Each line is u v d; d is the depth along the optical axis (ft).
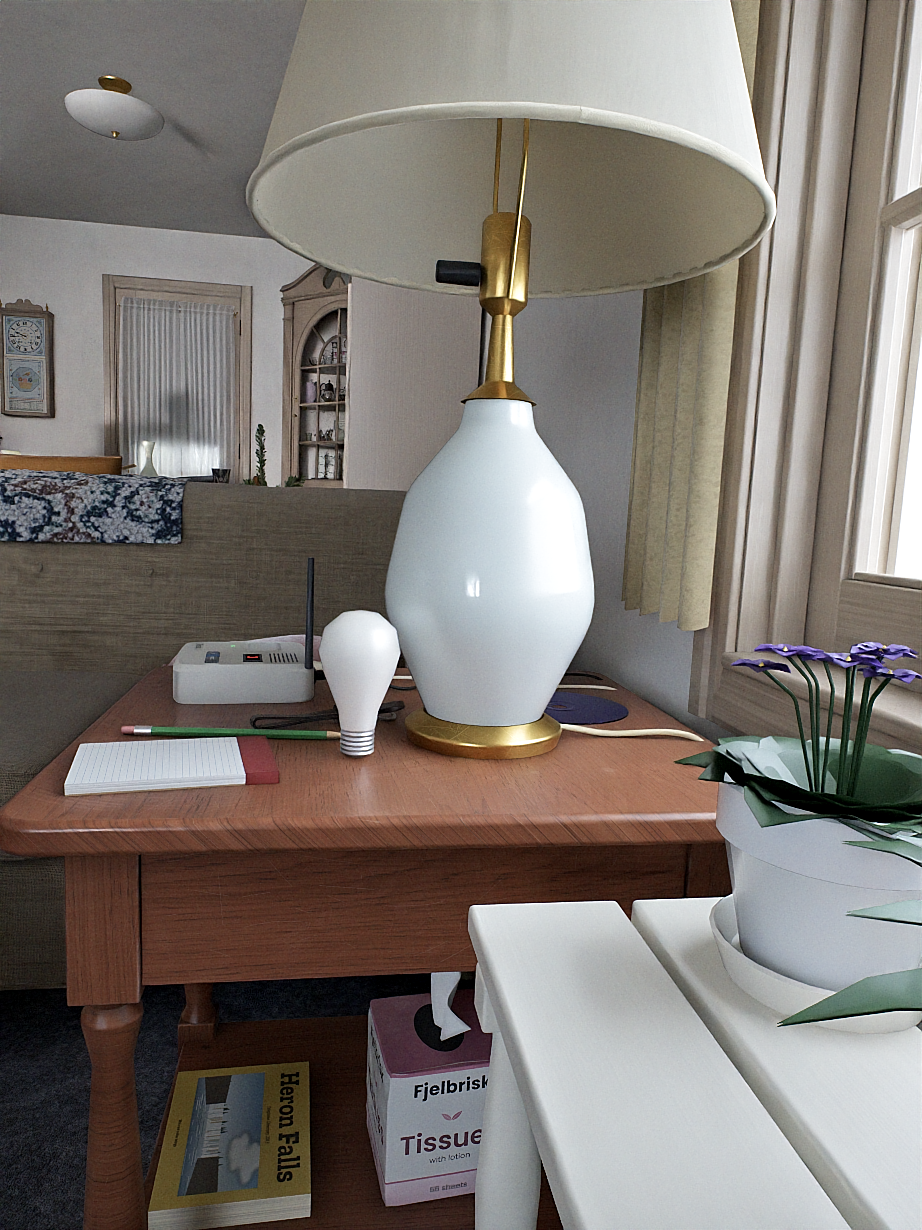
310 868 1.755
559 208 2.566
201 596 5.429
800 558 2.491
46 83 11.171
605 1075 1.008
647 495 2.930
